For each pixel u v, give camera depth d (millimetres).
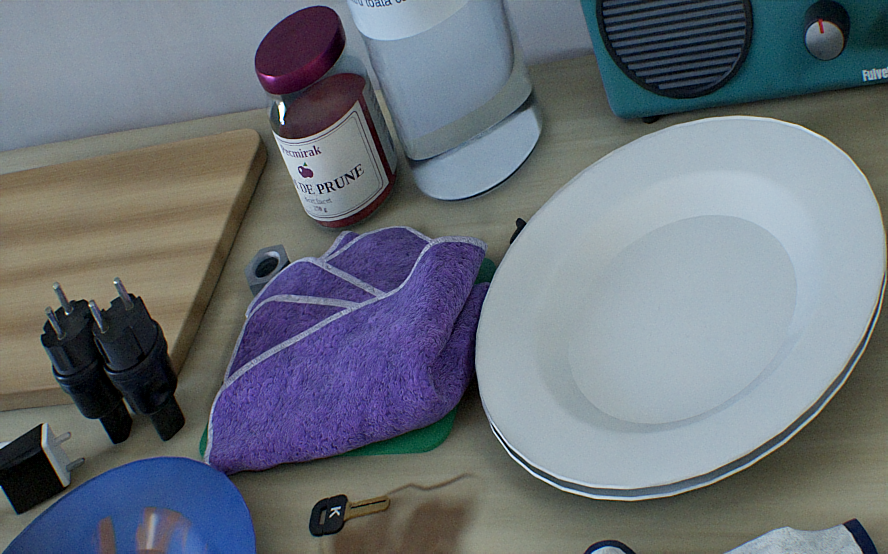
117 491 1014
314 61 1067
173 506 988
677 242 972
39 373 1134
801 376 846
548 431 892
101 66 1349
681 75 1036
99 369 1038
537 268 983
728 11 1000
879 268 870
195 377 1090
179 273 1145
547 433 891
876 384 861
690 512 855
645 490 846
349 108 1110
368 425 958
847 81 1004
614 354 933
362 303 1010
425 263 987
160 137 1305
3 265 1242
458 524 912
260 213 1183
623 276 972
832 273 887
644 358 921
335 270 1058
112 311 1026
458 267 985
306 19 1103
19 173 1323
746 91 1029
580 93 1126
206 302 1133
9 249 1254
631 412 899
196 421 1060
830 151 944
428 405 943
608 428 882
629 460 855
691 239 969
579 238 989
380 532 931
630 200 994
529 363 935
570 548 871
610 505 879
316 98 1135
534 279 978
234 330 1106
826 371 840
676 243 972
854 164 927
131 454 1064
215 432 1027
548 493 902
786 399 840
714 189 977
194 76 1323
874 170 965
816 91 1017
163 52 1319
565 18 1181
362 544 931
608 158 1019
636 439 865
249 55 1293
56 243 1233
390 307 992
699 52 1023
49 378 1125
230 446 1008
